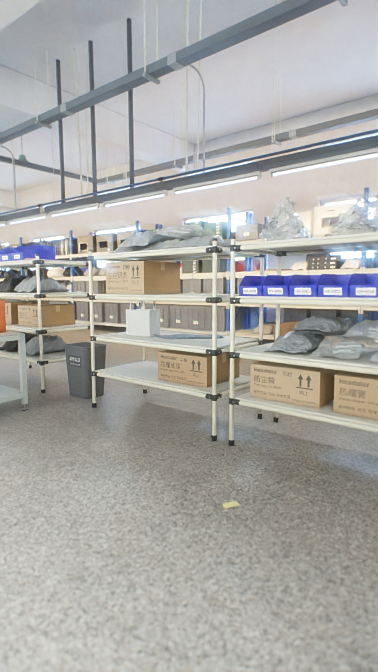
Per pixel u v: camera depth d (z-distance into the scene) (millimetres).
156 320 3211
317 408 2295
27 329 3923
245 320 7467
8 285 4258
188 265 7510
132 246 3098
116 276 3207
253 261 7592
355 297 2067
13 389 3415
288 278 2537
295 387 2361
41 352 3806
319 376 2273
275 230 6875
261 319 3003
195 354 2868
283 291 2301
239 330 7345
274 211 9368
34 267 4772
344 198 8497
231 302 2468
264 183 9462
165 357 2957
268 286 2353
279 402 2414
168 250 2760
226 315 6995
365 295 2036
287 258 9269
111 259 3416
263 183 9478
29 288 4020
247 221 7220
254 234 6499
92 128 6247
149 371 3304
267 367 2455
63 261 3954
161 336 3193
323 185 8639
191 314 7436
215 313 2558
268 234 6722
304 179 8878
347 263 5827
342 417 2138
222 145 10065
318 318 2394
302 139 8833
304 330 2459
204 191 10506
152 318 3178
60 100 6706
